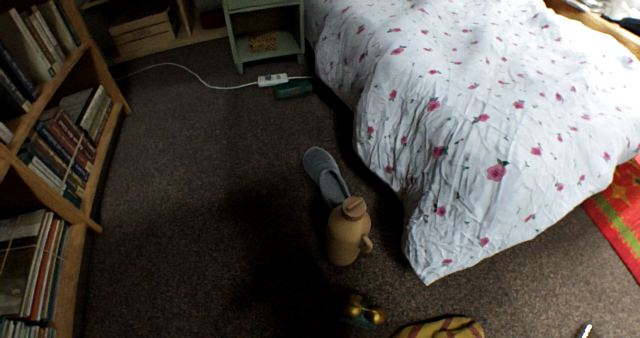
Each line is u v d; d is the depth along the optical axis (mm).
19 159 426
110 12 1438
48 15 599
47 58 577
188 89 1171
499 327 508
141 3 1475
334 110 1038
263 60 1309
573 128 402
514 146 374
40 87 578
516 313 523
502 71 537
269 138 946
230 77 1217
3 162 385
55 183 573
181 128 996
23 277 405
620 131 399
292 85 1068
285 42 1260
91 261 637
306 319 566
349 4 817
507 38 661
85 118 772
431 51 588
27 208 520
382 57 592
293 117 1015
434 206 458
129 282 608
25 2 570
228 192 802
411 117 528
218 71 1260
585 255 591
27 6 582
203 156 899
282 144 926
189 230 718
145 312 560
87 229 664
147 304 574
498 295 562
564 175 356
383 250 673
